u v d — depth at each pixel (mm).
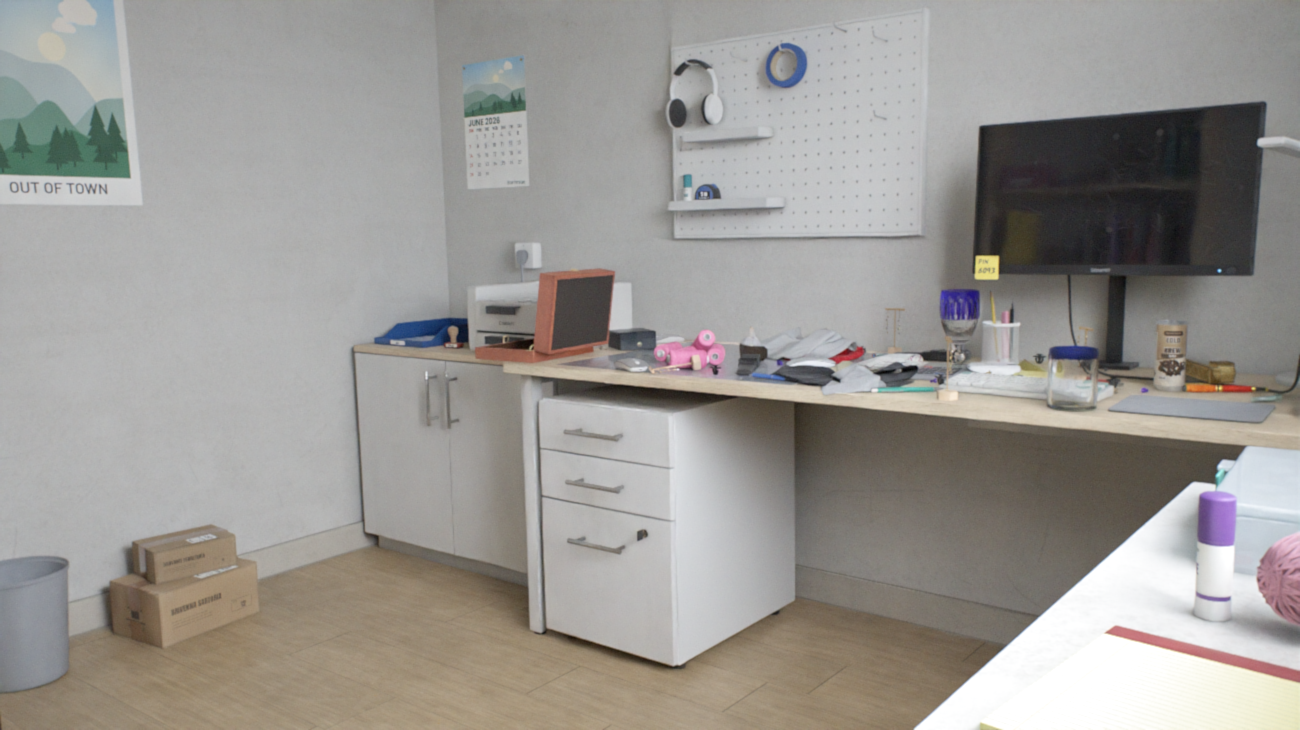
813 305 2914
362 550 3588
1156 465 2417
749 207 2858
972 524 2705
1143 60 2334
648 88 3175
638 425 2485
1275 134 2200
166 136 3004
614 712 2353
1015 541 2641
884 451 2834
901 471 2810
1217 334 2308
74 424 2864
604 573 2611
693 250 3144
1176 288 2347
